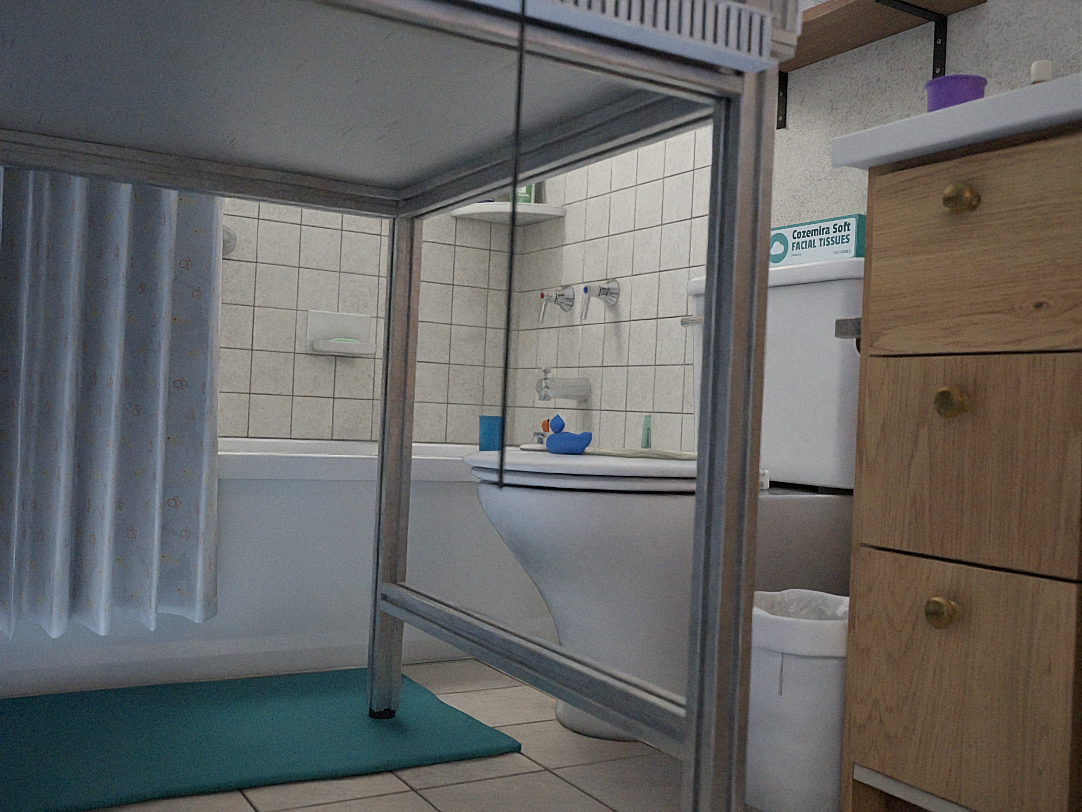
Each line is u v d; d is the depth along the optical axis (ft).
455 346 9.562
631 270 8.364
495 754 5.010
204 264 5.724
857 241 5.676
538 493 5.021
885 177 4.027
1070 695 3.301
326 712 5.510
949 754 3.668
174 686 5.803
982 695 3.567
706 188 7.609
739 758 3.169
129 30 3.233
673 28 2.843
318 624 6.445
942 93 4.113
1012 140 3.639
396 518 5.483
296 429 8.831
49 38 3.342
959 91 4.082
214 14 3.064
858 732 4.019
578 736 5.379
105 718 5.232
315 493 6.418
